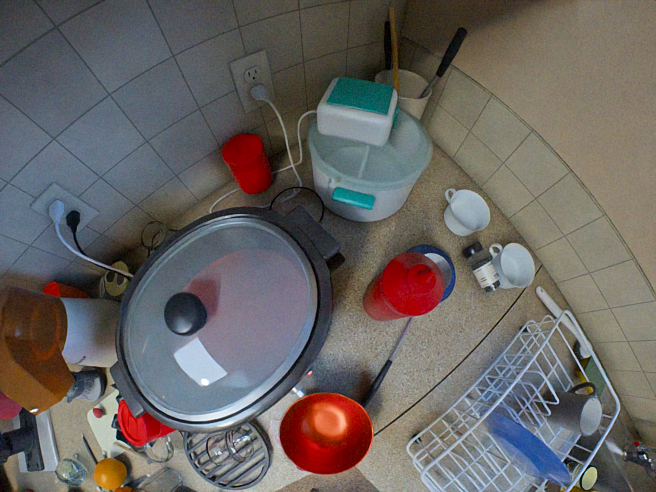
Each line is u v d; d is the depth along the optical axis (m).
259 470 0.341
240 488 0.312
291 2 0.261
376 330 0.436
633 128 0.180
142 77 0.232
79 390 0.304
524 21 0.221
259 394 0.225
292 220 0.291
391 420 0.379
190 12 0.200
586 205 0.309
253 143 0.431
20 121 0.148
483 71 0.348
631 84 0.154
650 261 0.228
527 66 0.271
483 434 0.358
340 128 0.336
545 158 0.344
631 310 0.282
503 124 0.384
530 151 0.365
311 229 0.288
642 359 0.274
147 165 0.355
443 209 0.520
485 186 0.525
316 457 0.322
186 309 0.200
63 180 0.247
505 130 0.388
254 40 0.291
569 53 0.200
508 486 0.308
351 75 0.475
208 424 0.208
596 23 0.146
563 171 0.323
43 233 0.269
